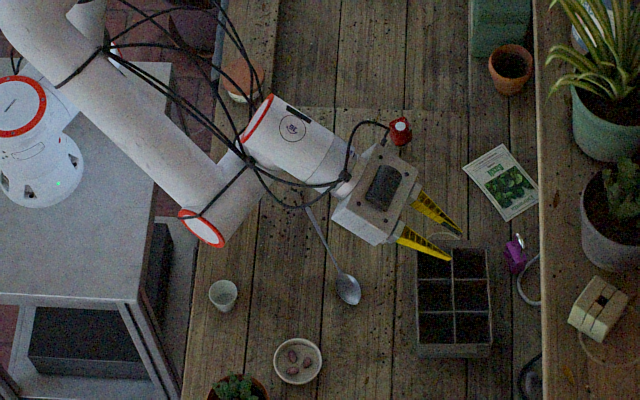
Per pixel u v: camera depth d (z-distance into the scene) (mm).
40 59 1564
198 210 1656
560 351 1106
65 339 2497
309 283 1847
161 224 2614
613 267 1125
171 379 2324
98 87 1584
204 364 1792
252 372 1783
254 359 1793
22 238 2036
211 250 1880
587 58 1160
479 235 1875
